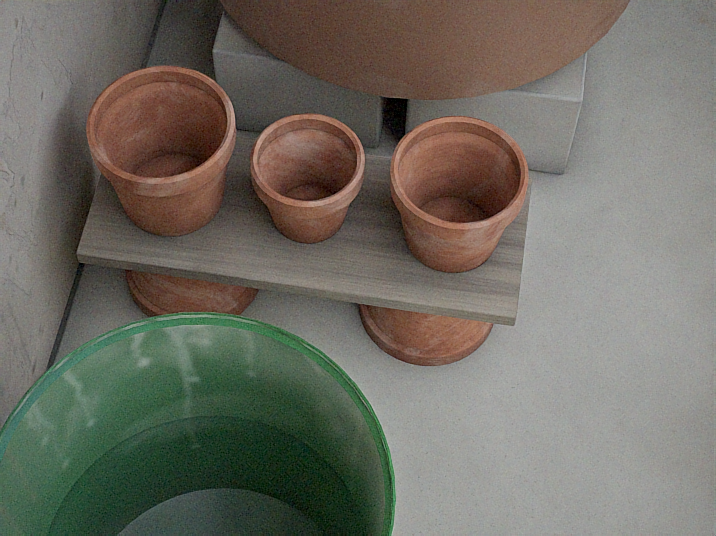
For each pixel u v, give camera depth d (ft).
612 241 5.048
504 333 4.838
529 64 4.624
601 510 4.495
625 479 4.554
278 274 4.384
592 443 4.621
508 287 4.372
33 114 4.202
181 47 5.503
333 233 4.436
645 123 5.338
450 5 4.250
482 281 4.382
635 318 4.878
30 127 4.192
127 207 4.359
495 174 4.340
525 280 4.954
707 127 5.333
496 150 4.286
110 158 4.317
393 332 4.695
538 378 4.746
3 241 4.095
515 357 4.788
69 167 4.665
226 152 4.168
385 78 4.590
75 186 4.771
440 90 4.630
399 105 5.365
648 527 4.467
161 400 3.795
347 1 4.300
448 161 4.391
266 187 4.173
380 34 4.399
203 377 3.730
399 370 4.754
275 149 4.351
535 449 4.606
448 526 4.458
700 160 5.249
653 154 5.260
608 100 5.395
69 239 4.788
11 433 3.331
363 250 4.437
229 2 4.794
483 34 4.392
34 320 4.520
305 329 4.833
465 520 4.470
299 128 4.361
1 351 4.225
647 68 5.484
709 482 4.553
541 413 4.676
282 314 4.864
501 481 4.543
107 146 4.297
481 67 4.546
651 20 5.618
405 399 4.696
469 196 4.497
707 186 5.185
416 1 4.237
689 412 4.687
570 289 4.937
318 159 4.443
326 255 4.424
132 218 4.426
